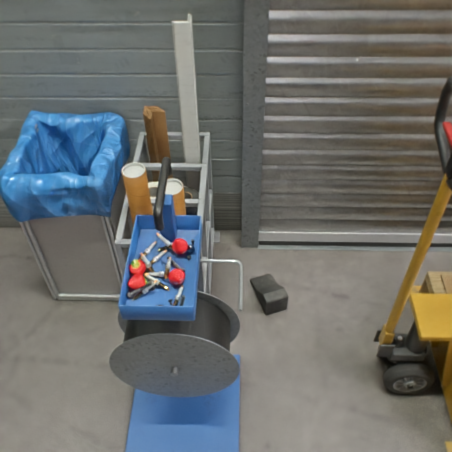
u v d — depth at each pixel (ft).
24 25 5.962
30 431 6.234
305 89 6.080
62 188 5.804
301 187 7.217
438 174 6.964
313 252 8.036
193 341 4.849
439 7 5.334
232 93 6.530
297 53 5.756
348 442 6.079
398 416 6.277
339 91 6.087
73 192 5.865
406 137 6.543
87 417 6.337
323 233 7.885
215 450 6.006
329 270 7.794
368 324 7.150
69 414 6.367
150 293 4.350
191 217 4.705
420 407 6.347
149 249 4.630
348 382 6.583
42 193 5.829
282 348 6.925
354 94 6.113
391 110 6.255
